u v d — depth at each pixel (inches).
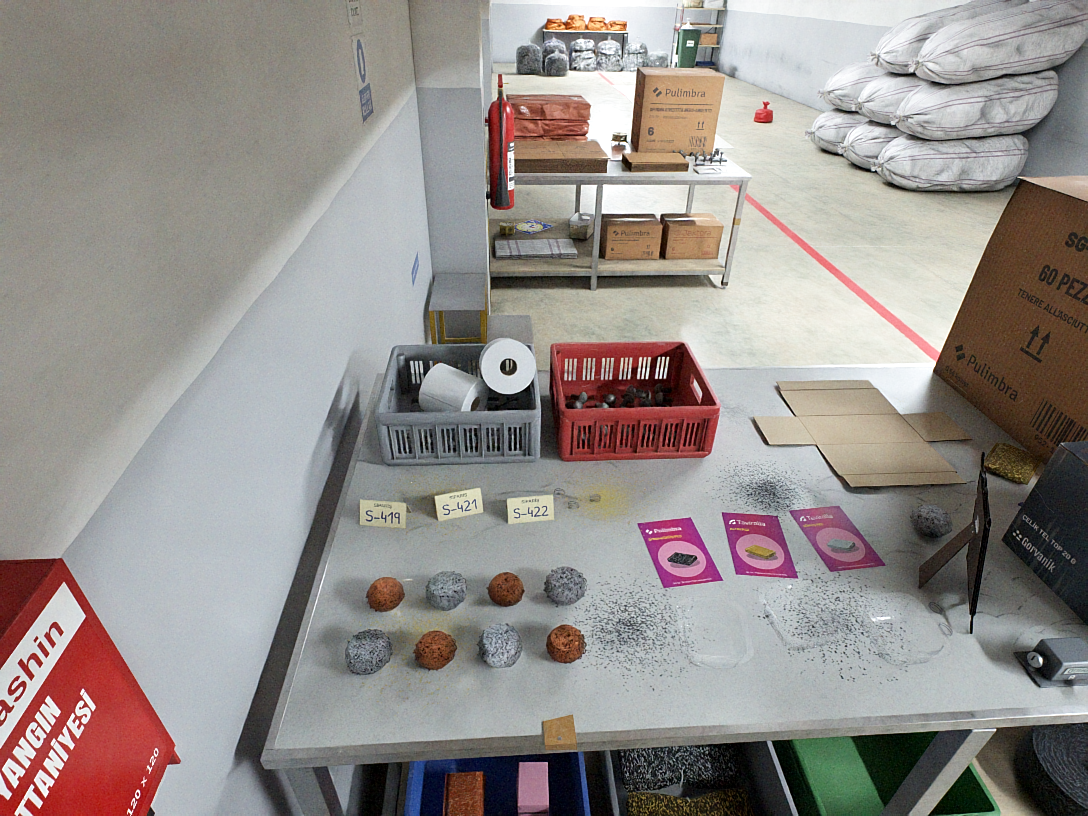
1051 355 53.24
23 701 16.71
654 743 34.27
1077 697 36.39
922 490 51.33
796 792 58.42
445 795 57.41
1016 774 62.80
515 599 40.31
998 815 53.12
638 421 51.55
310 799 36.40
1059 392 52.66
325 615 40.16
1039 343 54.35
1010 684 37.01
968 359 62.41
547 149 166.63
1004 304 57.85
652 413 50.84
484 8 344.09
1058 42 234.84
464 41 112.82
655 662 37.79
